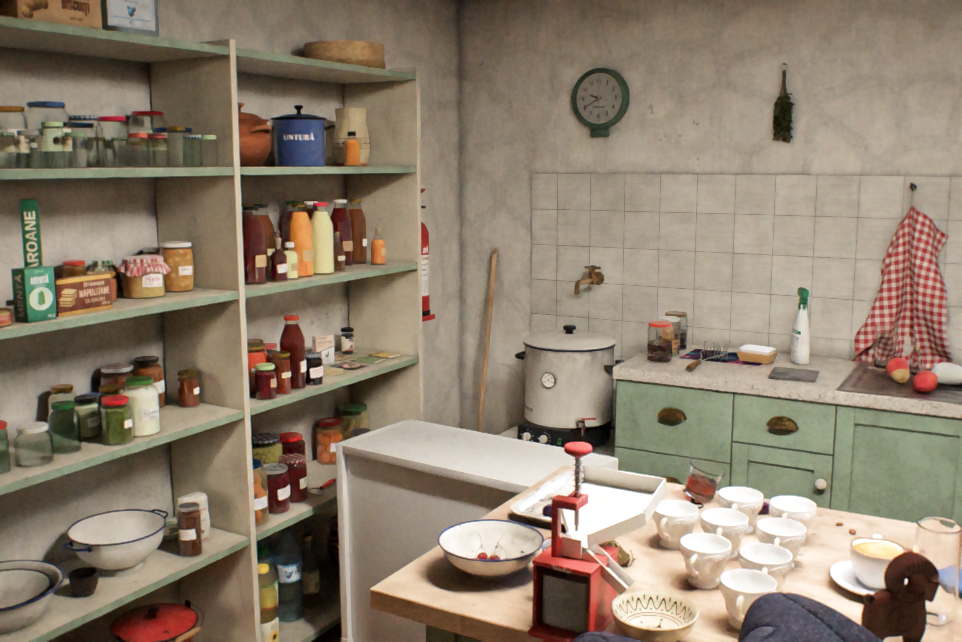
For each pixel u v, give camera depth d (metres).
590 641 0.840
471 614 1.546
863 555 1.591
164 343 2.786
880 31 3.249
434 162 3.994
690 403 3.203
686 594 1.615
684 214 3.685
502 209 4.100
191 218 2.657
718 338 3.686
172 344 2.769
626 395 3.318
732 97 3.537
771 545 1.637
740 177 3.555
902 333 3.338
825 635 0.863
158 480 2.818
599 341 3.607
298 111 2.982
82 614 2.233
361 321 3.528
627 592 1.509
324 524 3.528
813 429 3.007
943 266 3.244
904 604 1.406
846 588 1.588
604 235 3.866
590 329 3.956
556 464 2.613
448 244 4.138
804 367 3.301
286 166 2.944
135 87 2.632
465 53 4.079
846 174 3.371
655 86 3.682
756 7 3.447
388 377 3.501
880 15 3.242
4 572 2.300
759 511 1.978
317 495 3.059
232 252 2.595
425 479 2.653
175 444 2.825
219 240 2.614
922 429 2.840
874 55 3.270
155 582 2.419
